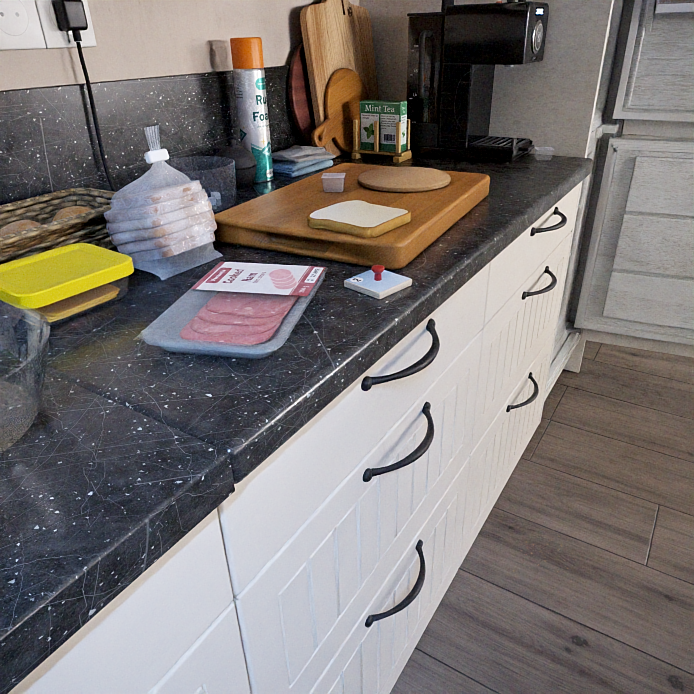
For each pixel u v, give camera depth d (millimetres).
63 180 870
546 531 1507
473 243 785
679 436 1843
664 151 1688
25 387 483
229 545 467
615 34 1630
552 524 1528
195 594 442
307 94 1278
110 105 906
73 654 351
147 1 934
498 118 1358
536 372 1427
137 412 447
